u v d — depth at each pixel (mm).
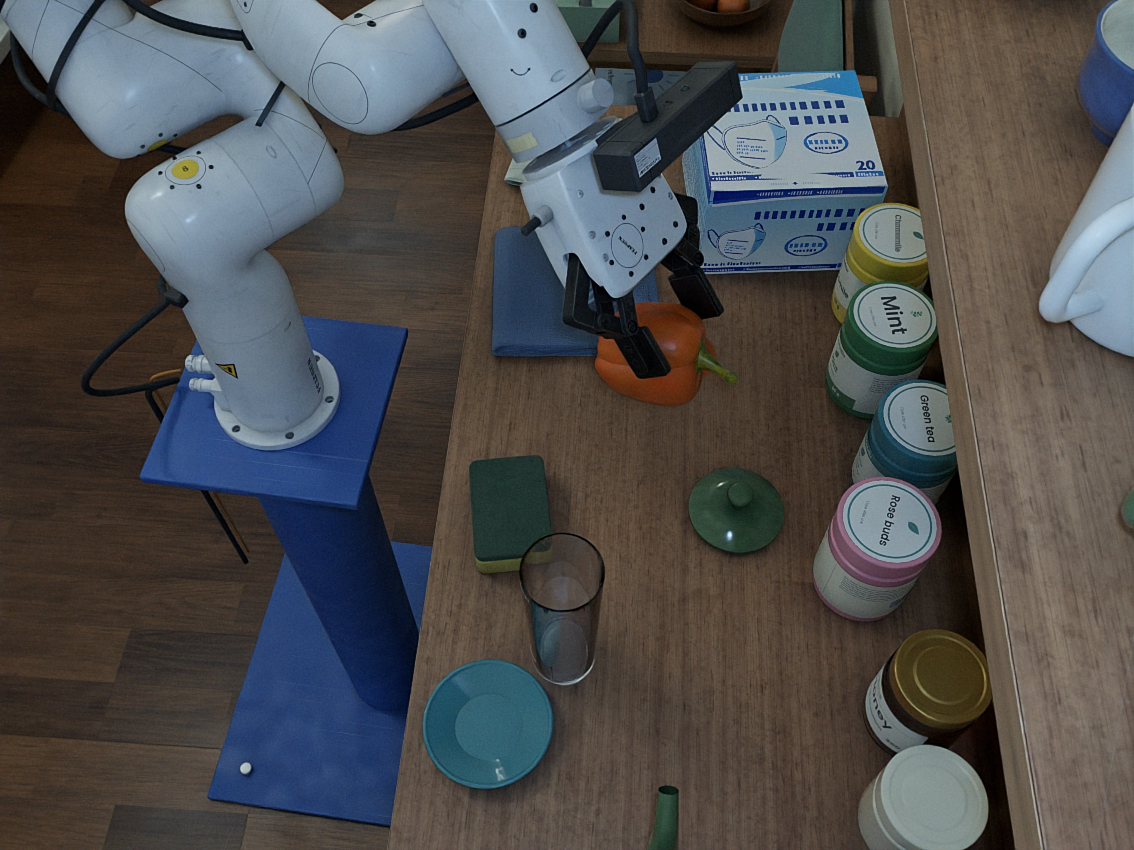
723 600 885
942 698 742
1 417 2058
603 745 820
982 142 518
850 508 811
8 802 1670
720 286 1067
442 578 895
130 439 2032
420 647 863
